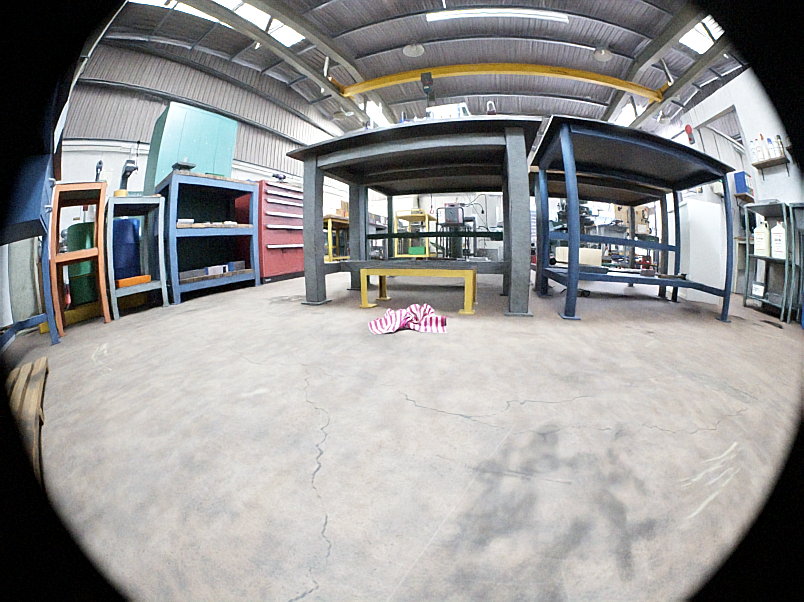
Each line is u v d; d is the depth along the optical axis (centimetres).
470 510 20.7
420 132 98.1
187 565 7.6
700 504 7.7
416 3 270.6
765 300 51.7
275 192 216.0
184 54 205.8
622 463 21.2
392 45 427.1
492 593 10.4
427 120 88.9
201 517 14.4
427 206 1046.5
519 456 28.0
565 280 95.1
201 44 218.4
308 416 38.1
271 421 35.4
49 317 31.1
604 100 468.2
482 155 123.5
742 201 110.7
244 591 8.1
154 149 125.9
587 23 217.5
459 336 77.7
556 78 456.9
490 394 44.6
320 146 106.2
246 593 7.9
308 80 535.0
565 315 93.1
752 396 14.6
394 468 27.8
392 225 238.0
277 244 233.0
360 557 15.1
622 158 93.0
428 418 38.6
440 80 565.2
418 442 32.9
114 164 172.3
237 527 15.2
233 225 177.8
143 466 16.8
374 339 76.5
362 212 167.4
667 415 26.0
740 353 31.1
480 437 33.0
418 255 353.3
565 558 11.8
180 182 122.0
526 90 546.3
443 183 200.9
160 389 36.8
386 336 79.2
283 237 239.3
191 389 40.1
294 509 19.8
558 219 673.0
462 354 64.0
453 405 41.9
